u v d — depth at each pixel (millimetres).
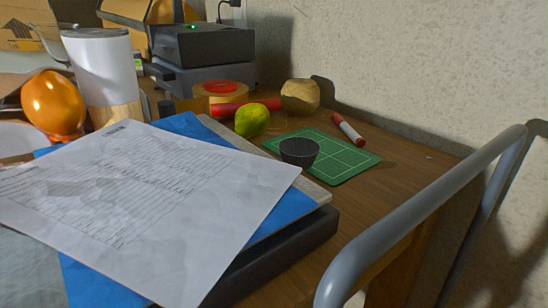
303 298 272
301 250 295
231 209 284
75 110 414
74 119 417
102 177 327
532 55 419
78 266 223
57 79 399
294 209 287
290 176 339
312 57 736
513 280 525
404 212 230
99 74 426
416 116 573
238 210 283
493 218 519
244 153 385
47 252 235
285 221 272
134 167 347
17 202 286
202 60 693
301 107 653
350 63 654
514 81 440
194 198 298
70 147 382
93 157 365
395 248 497
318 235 306
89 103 451
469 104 496
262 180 330
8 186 309
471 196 537
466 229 562
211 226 263
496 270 542
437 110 539
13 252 236
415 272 621
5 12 1031
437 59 514
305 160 443
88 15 1702
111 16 1171
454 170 289
